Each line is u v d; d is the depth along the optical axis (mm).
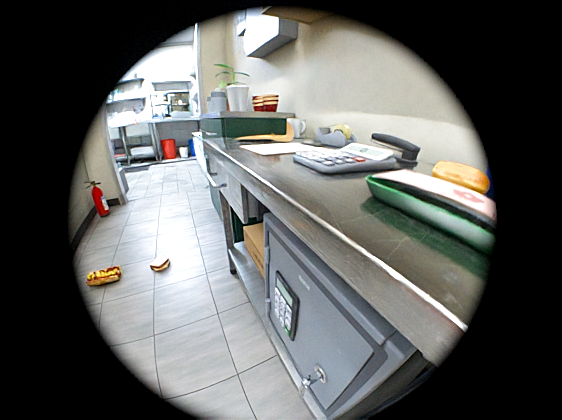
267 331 616
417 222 170
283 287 419
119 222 1579
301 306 381
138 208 1837
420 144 486
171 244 1334
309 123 892
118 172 1839
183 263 1167
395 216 179
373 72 544
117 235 1399
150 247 1291
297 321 418
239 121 853
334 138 616
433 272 111
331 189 241
